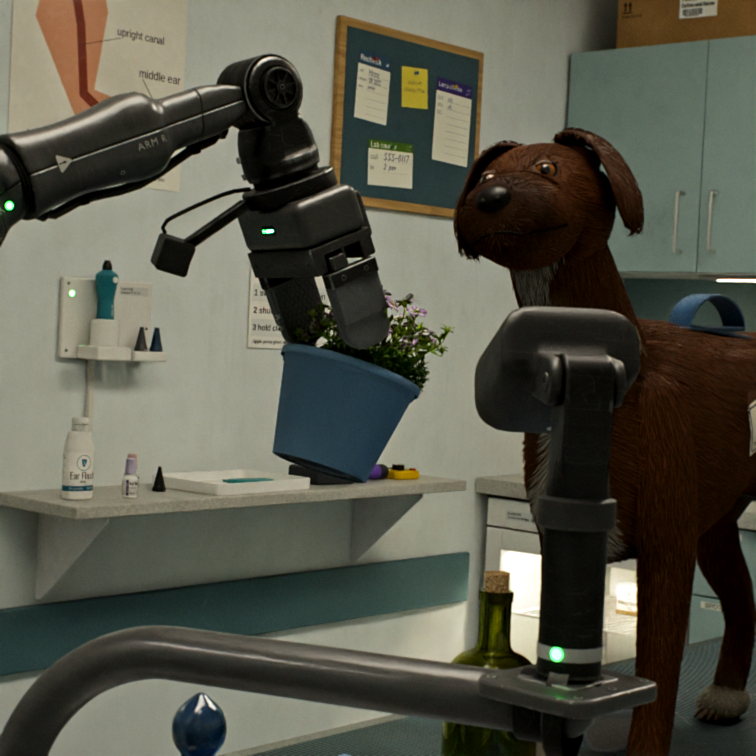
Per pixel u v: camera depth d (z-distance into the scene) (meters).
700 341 1.393
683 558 1.324
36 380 2.795
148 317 2.966
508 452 3.872
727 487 1.392
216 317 3.113
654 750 1.326
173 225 3.015
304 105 3.264
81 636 2.882
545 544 0.669
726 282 4.008
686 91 3.727
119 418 2.943
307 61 3.263
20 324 2.763
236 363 3.161
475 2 3.671
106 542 2.936
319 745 1.471
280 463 3.272
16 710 0.773
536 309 0.698
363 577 3.464
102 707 2.952
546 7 3.883
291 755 1.432
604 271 1.268
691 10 3.766
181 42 3.000
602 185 1.240
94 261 2.877
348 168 3.352
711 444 1.357
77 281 2.836
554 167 1.211
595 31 4.049
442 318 3.647
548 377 0.665
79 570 2.892
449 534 3.714
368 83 3.383
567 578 0.660
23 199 0.981
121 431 2.948
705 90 3.693
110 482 2.935
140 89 2.931
